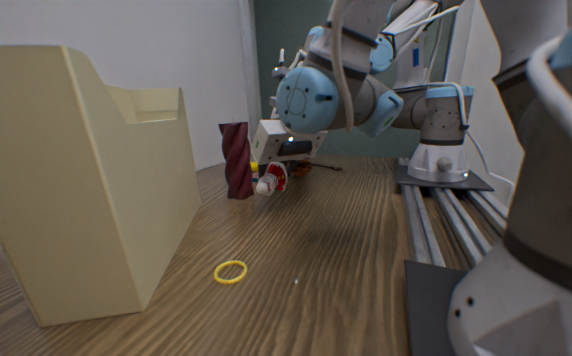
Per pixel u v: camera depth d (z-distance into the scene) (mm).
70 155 195
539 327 122
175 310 252
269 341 214
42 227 209
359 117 267
